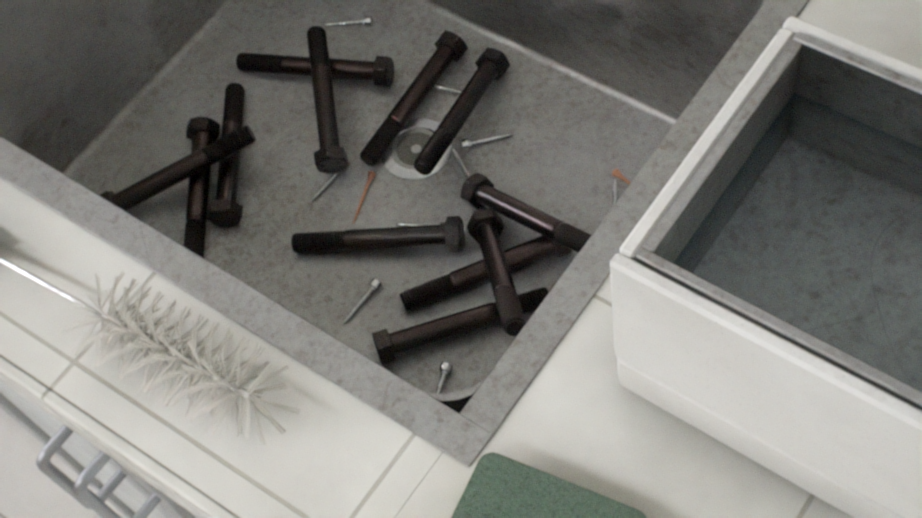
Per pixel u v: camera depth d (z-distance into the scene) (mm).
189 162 1067
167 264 806
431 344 1002
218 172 1083
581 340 751
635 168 1058
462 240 1028
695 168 623
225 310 785
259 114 1128
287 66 1130
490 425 729
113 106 1130
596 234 781
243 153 1110
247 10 1186
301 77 1142
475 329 995
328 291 1035
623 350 678
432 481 720
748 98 640
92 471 894
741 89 641
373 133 1105
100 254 817
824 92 669
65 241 825
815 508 688
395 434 736
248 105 1134
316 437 740
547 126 1088
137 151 1123
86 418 762
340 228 1062
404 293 1009
